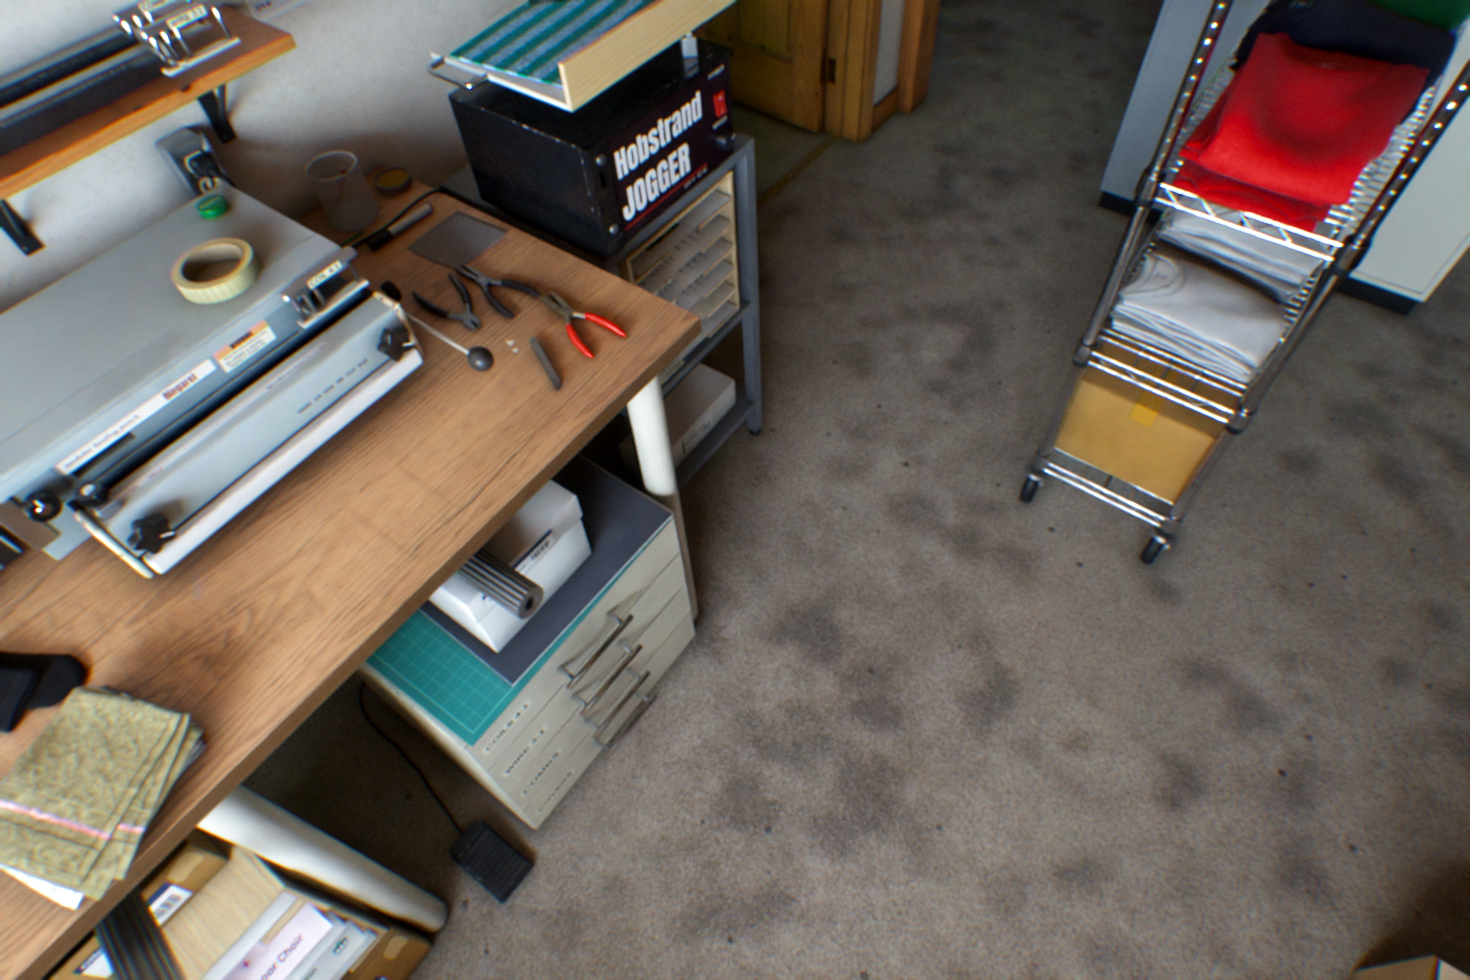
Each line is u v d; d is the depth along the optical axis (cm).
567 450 113.4
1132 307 165.9
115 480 97.9
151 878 114.1
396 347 112.4
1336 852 163.2
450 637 138.8
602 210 131.5
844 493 218.3
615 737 183.1
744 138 160.9
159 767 85.2
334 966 133.3
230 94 127.4
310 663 95.5
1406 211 229.3
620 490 154.3
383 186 147.3
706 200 164.3
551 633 137.9
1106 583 199.9
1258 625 191.9
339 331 110.9
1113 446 187.3
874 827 169.9
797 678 189.3
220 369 104.2
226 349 103.6
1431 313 248.0
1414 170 114.6
